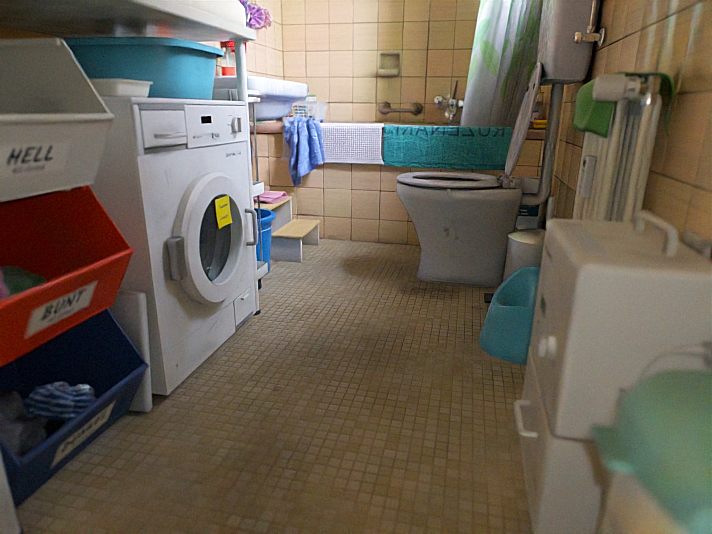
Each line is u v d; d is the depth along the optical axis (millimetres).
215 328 1381
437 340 1513
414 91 2992
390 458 1000
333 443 1042
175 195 1139
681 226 862
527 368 1011
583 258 672
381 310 1733
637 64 1166
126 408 1108
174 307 1172
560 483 751
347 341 1499
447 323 1634
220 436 1060
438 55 2901
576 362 687
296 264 2231
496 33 2221
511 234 1689
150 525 833
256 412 1145
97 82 995
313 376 1302
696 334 639
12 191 787
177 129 1113
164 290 1126
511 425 1109
